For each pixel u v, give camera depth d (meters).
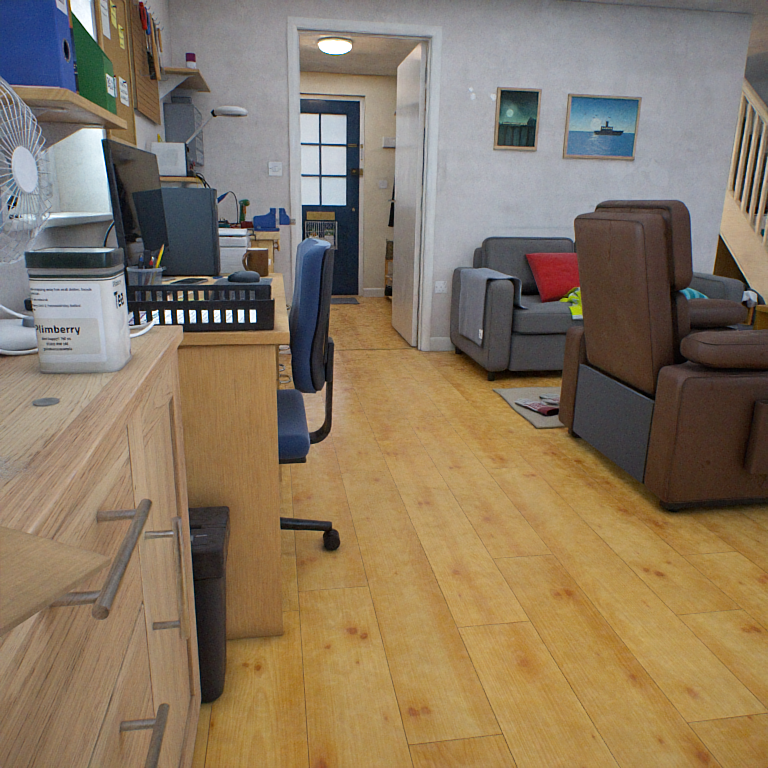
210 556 1.204
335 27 3.868
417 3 3.913
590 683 1.389
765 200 5.294
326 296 1.552
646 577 1.792
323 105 6.542
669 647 1.508
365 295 7.062
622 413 2.370
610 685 1.384
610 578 1.784
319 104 6.533
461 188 4.256
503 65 4.089
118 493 0.650
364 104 6.597
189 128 3.472
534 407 3.191
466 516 2.126
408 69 4.477
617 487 2.365
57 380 0.724
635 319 2.178
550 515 2.141
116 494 0.642
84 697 0.524
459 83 4.076
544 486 2.362
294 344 1.537
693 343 2.039
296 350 1.542
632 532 2.039
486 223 4.346
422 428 2.950
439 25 3.966
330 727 1.260
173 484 1.032
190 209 2.185
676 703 1.337
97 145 2.190
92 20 2.098
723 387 2.025
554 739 1.241
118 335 0.766
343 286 7.071
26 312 1.322
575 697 1.349
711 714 1.310
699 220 4.585
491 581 1.759
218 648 1.289
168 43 3.664
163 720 0.641
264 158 4.011
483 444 2.766
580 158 4.329
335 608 1.630
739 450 2.097
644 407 2.226
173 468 1.036
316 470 2.467
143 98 2.791
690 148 4.432
